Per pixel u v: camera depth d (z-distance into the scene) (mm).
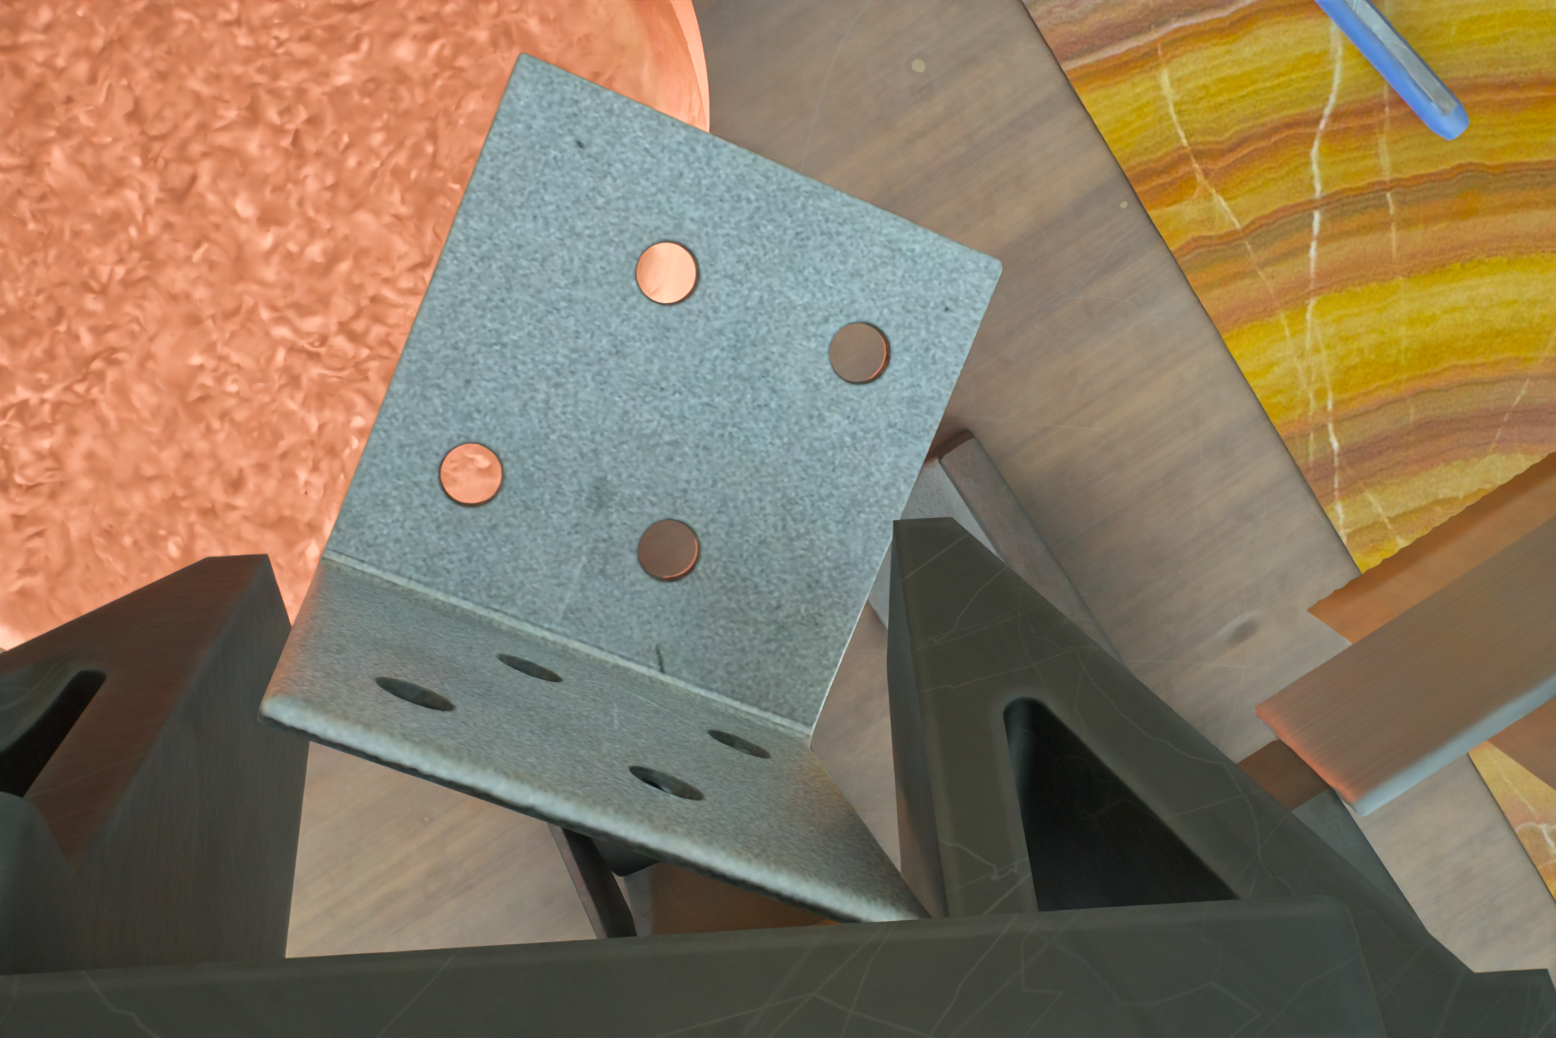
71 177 259
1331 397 426
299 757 132
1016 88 409
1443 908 454
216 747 111
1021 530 410
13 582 270
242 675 118
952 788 112
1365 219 419
